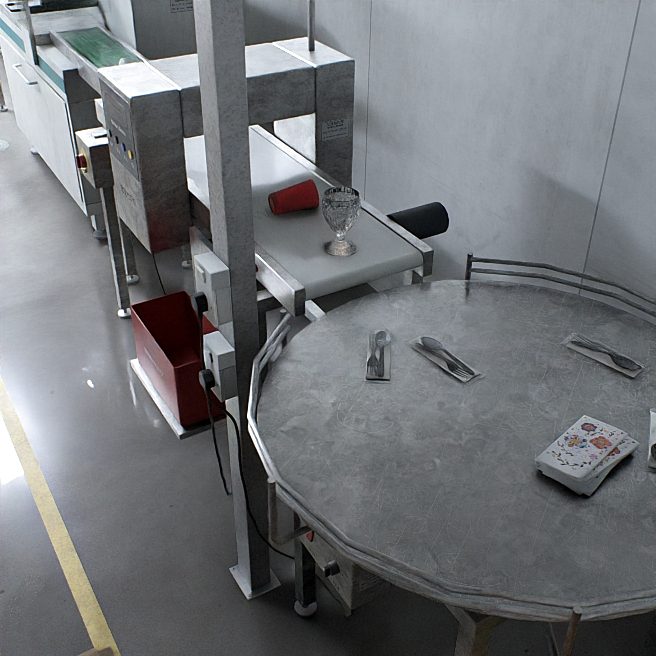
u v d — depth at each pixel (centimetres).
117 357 311.2
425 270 211.5
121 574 228.6
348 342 185.3
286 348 183.2
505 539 138.8
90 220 402.9
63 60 348.7
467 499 146.3
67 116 351.4
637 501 146.2
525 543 138.2
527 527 141.0
